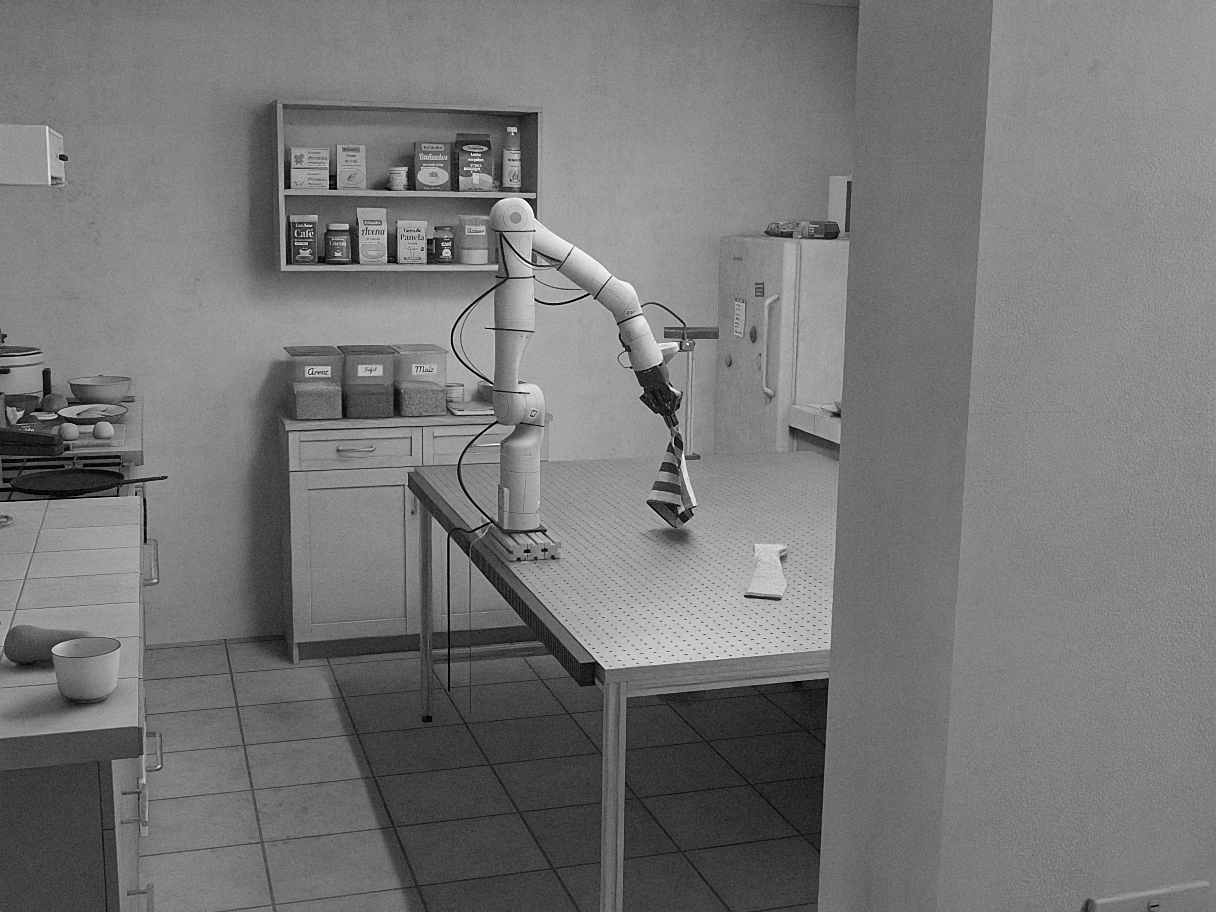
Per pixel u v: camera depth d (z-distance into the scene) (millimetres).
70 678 1906
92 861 1966
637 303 3235
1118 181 625
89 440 3868
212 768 3960
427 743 4169
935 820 664
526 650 4391
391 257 4968
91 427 4021
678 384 5476
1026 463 637
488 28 5015
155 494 4949
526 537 3206
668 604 2838
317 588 4814
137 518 3026
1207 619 685
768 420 4943
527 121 5007
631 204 5291
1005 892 676
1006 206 610
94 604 2394
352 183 4784
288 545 4835
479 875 3362
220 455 4994
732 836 3590
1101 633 666
